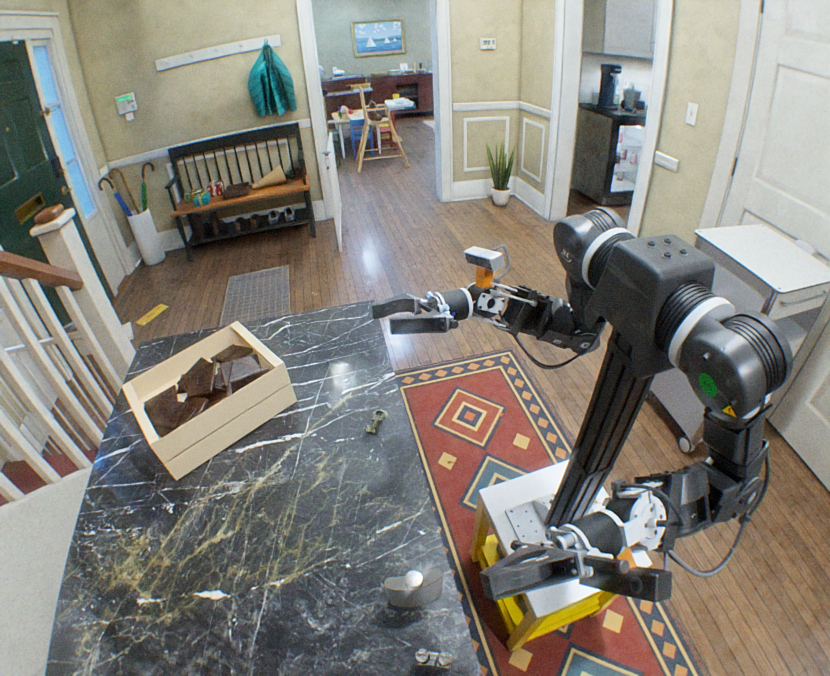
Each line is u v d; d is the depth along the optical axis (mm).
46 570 652
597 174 3657
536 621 804
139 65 2566
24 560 597
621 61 3392
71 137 2398
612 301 532
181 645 557
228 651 559
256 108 2963
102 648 526
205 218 3468
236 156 3173
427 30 7072
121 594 619
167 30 2478
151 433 784
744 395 351
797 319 1300
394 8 6695
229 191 3228
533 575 351
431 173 4680
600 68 3220
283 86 2911
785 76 1177
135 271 3247
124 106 2692
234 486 835
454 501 1526
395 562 699
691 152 1837
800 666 795
